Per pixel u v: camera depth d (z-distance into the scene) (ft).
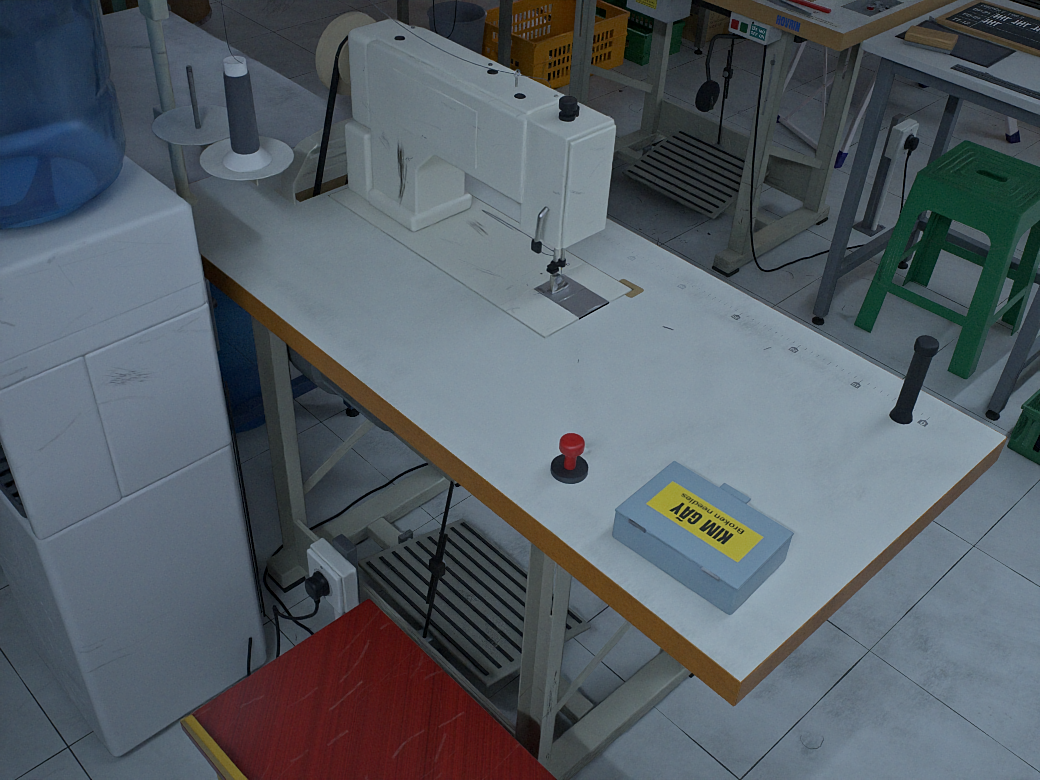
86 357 4.383
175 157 5.428
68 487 4.642
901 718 6.306
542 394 4.543
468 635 6.153
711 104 9.332
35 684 6.226
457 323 4.905
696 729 6.189
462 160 4.953
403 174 5.373
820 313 9.240
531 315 4.970
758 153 9.216
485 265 5.276
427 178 5.364
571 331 4.897
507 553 7.156
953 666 6.609
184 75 7.119
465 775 4.469
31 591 5.398
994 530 7.517
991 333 9.343
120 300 4.354
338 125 5.721
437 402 4.474
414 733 4.609
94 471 4.698
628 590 3.745
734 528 3.793
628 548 3.896
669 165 10.834
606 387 4.598
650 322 4.977
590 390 4.578
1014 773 6.061
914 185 8.469
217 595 5.690
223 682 6.104
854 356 4.845
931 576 7.164
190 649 5.755
